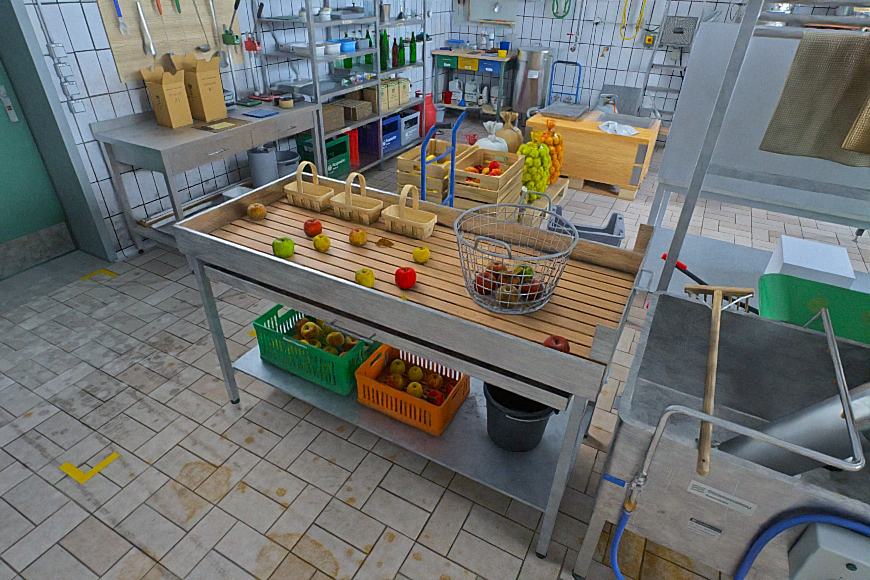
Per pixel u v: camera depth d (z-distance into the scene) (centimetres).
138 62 320.7
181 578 168.5
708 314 175.1
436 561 175.5
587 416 208.4
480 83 684.7
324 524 186.0
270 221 209.3
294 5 423.0
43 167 319.7
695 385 190.5
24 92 291.2
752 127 221.0
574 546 181.5
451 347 145.7
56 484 197.0
